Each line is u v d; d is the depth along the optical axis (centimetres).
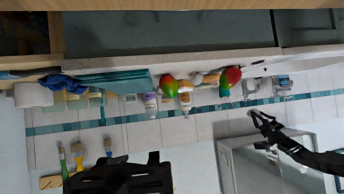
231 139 78.4
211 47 32.9
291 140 42.2
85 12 28.9
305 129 90.2
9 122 58.7
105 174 15.2
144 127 73.6
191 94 78.8
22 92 43.8
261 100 85.5
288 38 36.4
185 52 30.5
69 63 26.5
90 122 69.7
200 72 42.7
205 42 32.7
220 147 74.8
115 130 71.3
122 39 29.8
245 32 34.5
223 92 72.4
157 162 17.3
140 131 73.2
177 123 76.5
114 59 27.9
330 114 93.0
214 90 81.1
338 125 94.5
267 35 35.5
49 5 18.9
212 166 79.0
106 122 70.9
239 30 34.3
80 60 26.9
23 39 63.6
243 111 83.1
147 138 73.5
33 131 65.6
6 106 58.2
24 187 61.8
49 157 66.0
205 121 79.1
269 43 35.4
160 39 31.1
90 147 69.0
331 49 36.7
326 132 92.7
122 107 72.5
